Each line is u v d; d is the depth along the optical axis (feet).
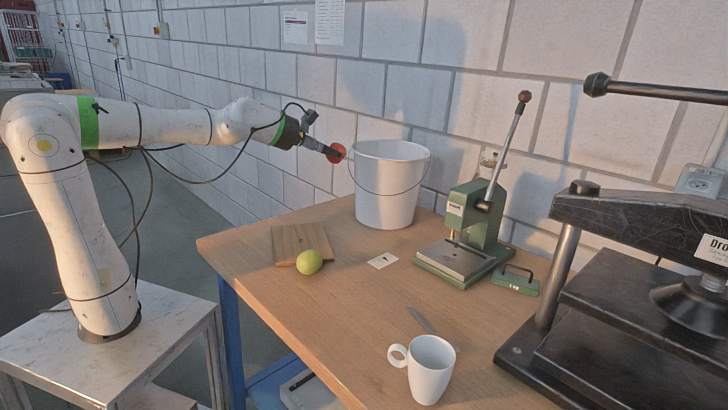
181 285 7.573
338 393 2.368
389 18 4.765
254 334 6.438
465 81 4.193
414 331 2.773
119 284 2.743
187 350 6.035
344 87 5.666
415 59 4.615
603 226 2.230
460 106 4.307
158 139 3.186
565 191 2.419
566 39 3.382
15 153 2.196
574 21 3.307
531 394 2.319
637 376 2.247
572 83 3.444
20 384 3.451
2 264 5.121
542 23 3.496
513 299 3.198
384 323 2.834
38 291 5.521
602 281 2.319
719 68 2.717
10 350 3.217
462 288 3.269
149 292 4.025
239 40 7.647
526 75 3.723
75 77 23.467
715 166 2.849
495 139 4.086
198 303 3.904
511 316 2.991
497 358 2.487
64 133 2.283
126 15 12.861
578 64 3.357
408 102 4.843
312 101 6.355
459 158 4.471
